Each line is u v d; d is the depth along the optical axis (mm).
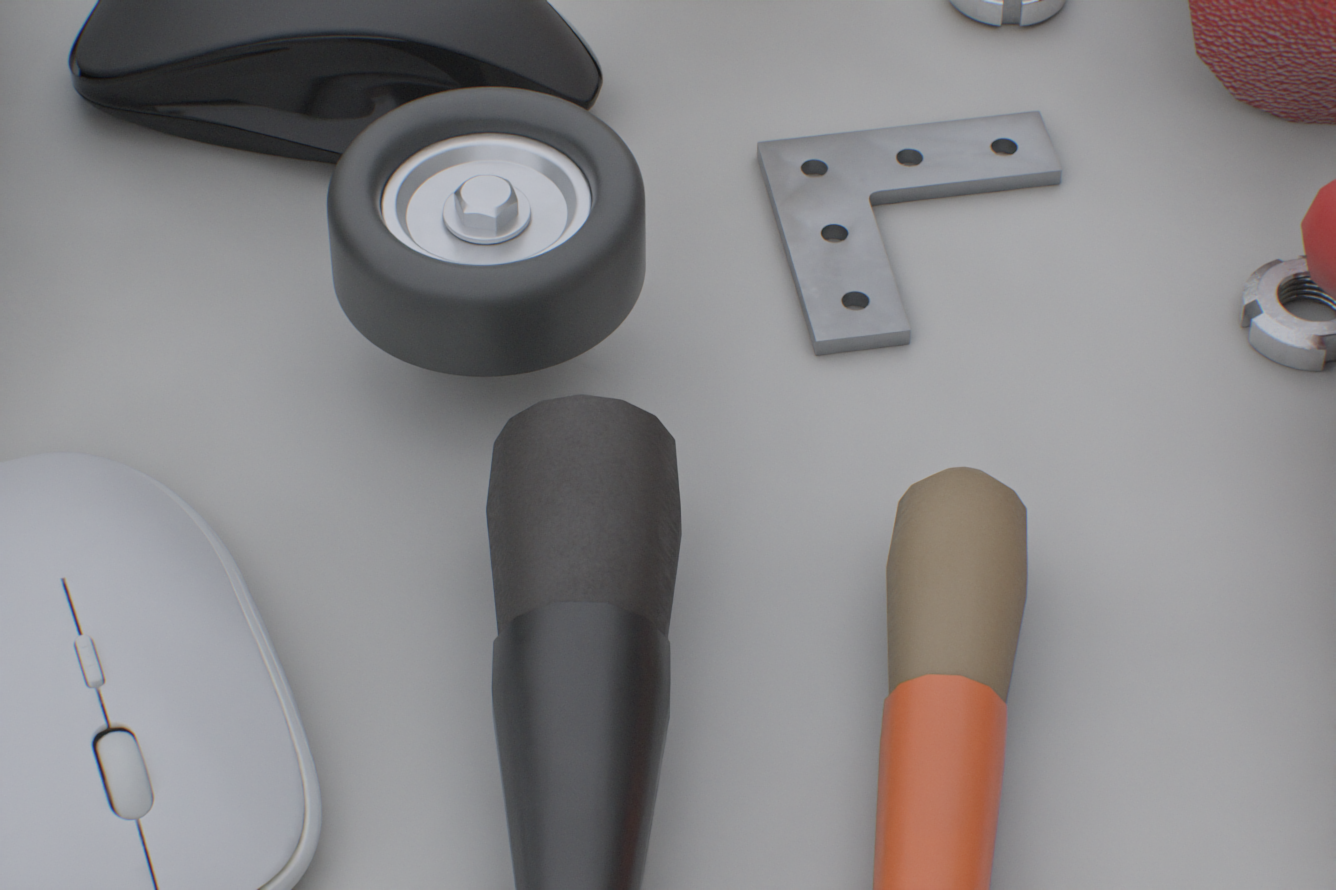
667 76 775
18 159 755
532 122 698
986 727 625
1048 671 660
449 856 630
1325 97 755
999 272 733
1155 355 717
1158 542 682
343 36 732
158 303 726
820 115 767
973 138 756
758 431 702
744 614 669
